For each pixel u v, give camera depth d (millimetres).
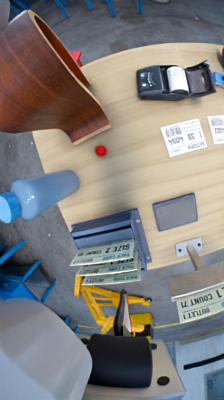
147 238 348
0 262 1024
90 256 286
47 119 152
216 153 248
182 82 175
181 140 256
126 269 256
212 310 147
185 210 293
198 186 282
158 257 363
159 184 299
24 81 69
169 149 268
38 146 317
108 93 249
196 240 322
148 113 252
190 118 236
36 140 312
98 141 291
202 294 188
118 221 295
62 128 249
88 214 355
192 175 277
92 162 309
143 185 306
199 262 257
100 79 238
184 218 299
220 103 203
